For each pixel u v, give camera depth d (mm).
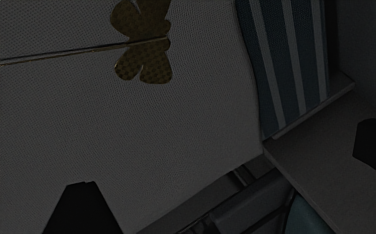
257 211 445
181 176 334
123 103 257
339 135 389
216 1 242
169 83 266
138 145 289
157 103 272
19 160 247
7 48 201
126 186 310
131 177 307
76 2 203
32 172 258
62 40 212
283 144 400
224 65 279
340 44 383
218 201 1580
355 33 351
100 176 290
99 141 268
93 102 246
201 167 339
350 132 388
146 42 234
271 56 298
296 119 392
